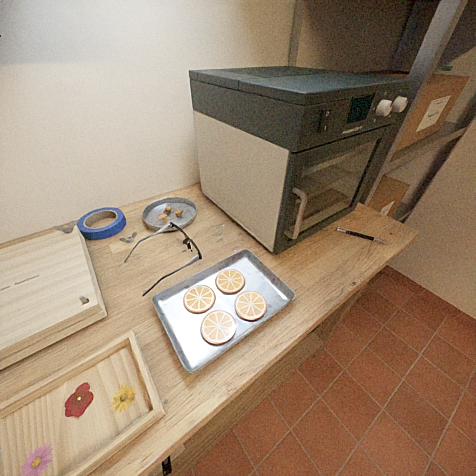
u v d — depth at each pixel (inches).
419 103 24.11
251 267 19.22
